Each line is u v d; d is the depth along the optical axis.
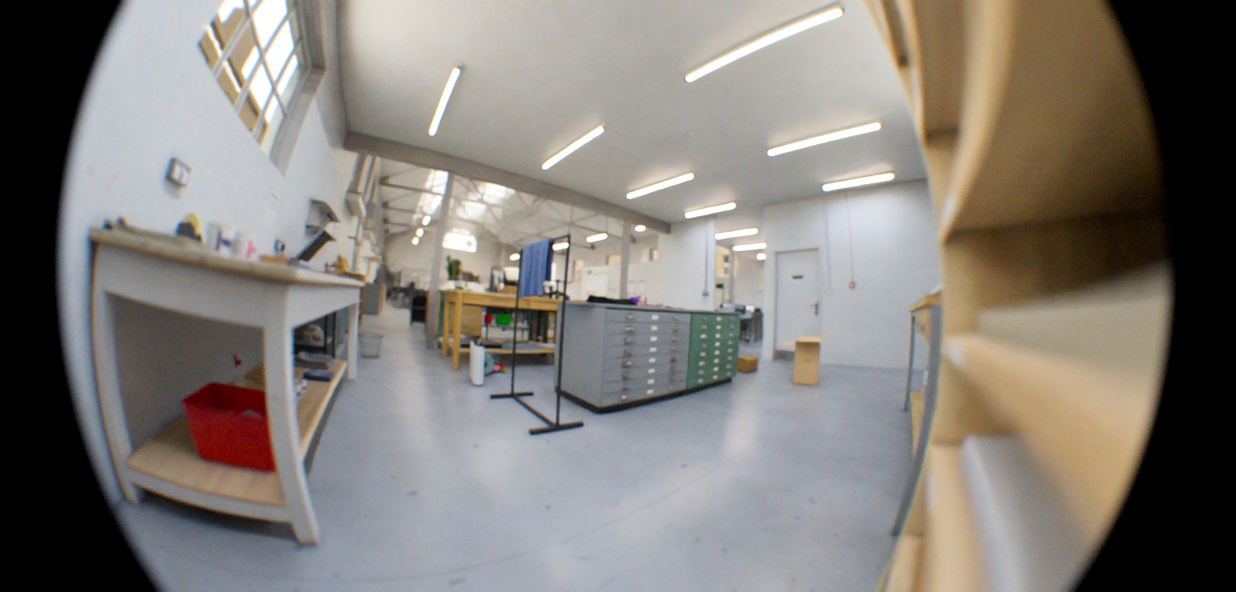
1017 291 0.287
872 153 3.252
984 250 0.356
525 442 1.635
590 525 0.937
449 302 3.812
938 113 0.382
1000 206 0.260
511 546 0.758
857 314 4.212
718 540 0.835
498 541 0.770
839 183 4.244
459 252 25.442
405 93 2.786
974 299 0.368
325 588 0.308
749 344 8.259
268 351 0.483
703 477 1.328
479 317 5.839
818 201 4.955
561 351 1.949
